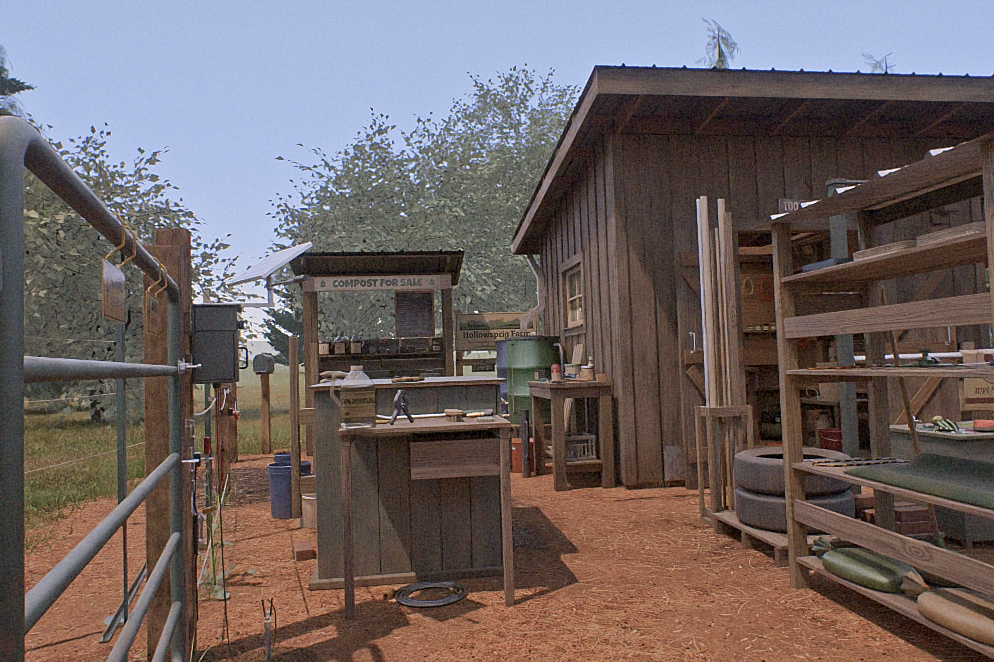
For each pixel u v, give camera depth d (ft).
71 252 41.433
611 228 18.634
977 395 14.918
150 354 7.154
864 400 23.561
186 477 7.477
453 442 9.798
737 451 13.960
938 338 18.798
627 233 18.214
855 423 14.470
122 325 4.667
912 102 18.732
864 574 8.532
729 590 9.974
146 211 48.843
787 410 10.064
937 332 18.810
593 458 18.482
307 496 14.845
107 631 9.023
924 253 7.582
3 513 2.227
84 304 44.623
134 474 22.899
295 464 11.307
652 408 18.010
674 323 18.273
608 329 18.971
